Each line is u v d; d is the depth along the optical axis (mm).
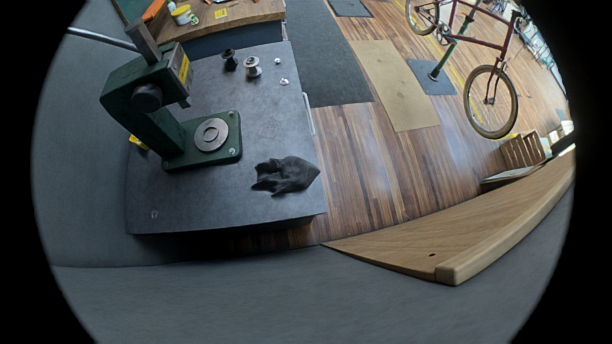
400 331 78
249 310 160
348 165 1458
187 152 592
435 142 1525
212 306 172
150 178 594
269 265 534
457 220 410
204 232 857
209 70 746
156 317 119
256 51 776
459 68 1877
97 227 409
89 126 418
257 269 472
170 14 811
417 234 430
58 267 187
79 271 231
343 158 1475
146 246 646
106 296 138
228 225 551
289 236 1300
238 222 554
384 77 1739
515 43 2557
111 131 537
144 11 615
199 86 718
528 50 2548
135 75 282
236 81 719
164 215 554
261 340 97
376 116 1595
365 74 1749
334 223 1327
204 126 608
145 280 294
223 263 727
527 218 115
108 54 467
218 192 582
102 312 90
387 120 1585
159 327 99
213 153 590
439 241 253
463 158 1479
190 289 252
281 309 158
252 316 144
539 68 2379
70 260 255
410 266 180
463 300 80
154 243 707
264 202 573
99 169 463
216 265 655
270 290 238
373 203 1368
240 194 580
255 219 557
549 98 1987
